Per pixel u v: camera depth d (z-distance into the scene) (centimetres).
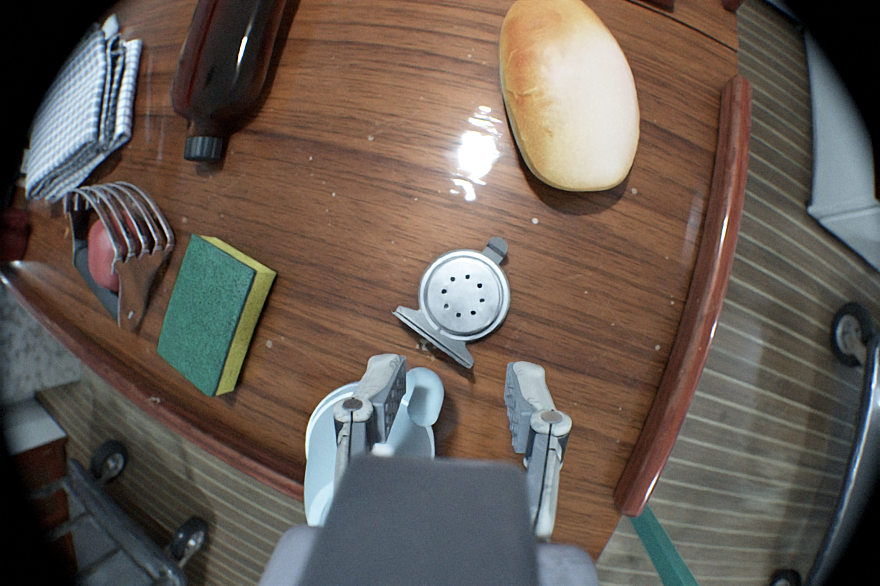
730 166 21.2
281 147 27.4
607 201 25.1
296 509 110.9
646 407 25.8
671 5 22.2
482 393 27.0
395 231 26.9
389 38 25.9
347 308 27.6
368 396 12.1
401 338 27.3
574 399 26.3
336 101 26.7
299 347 28.3
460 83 25.6
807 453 90.9
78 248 27.5
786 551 93.2
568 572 5.2
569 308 26.0
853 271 84.6
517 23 20.5
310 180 27.3
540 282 26.1
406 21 25.6
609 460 26.3
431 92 25.9
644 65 23.8
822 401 89.3
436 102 25.9
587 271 25.6
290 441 28.9
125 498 123.1
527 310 26.3
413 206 26.6
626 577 100.9
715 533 96.6
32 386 91.8
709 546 97.1
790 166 86.1
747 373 92.9
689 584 46.2
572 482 26.7
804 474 91.3
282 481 26.1
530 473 9.0
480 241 26.3
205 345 25.7
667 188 24.5
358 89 26.4
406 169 26.5
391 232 26.9
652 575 99.9
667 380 24.1
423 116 26.1
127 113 27.6
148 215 26.7
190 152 25.1
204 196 28.5
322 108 26.8
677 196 24.5
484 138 25.8
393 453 17.8
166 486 118.1
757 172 88.2
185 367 26.1
